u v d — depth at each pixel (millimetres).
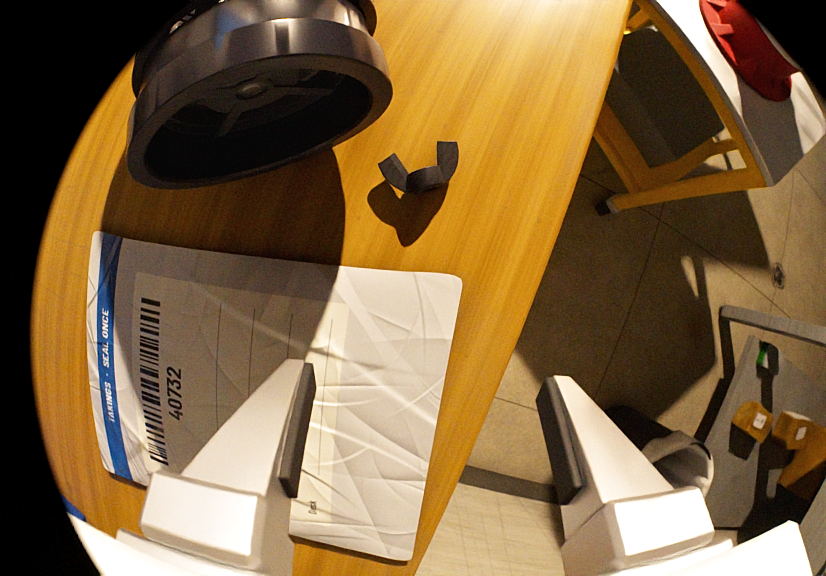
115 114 140
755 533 1042
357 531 204
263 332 175
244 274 170
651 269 984
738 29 283
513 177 186
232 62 68
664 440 751
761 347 865
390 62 166
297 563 213
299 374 72
